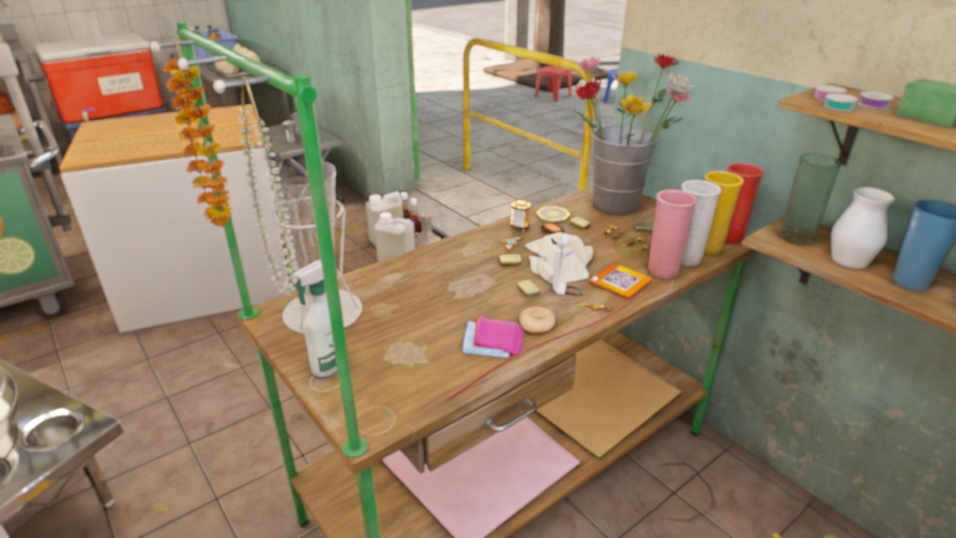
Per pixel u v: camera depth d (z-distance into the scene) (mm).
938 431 1617
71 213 3798
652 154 1906
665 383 2118
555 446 1872
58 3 4289
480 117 3835
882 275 1456
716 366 2051
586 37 8772
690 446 2177
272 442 2190
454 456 1278
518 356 1352
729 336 2061
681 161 1991
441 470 1792
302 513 1869
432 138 4710
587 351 2269
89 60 4082
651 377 2145
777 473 2071
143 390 2419
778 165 1737
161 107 4509
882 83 1465
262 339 1402
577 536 1866
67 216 2904
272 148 3595
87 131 2720
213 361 2575
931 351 1569
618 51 7949
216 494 1995
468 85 3852
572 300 1542
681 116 1937
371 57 3368
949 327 1293
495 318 1475
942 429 1607
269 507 1953
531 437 1903
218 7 4936
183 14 4802
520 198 3765
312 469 1809
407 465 1807
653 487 2024
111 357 2595
